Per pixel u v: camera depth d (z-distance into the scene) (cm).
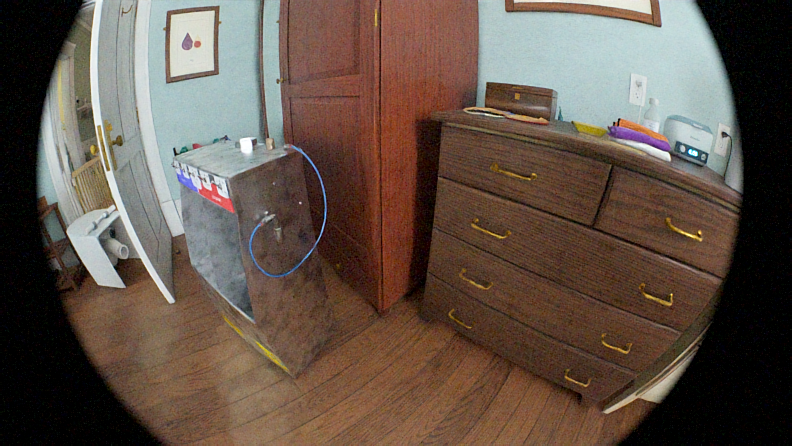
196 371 52.9
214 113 145.4
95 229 63.9
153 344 53.9
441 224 71.3
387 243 78.6
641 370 23.5
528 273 52.6
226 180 40.3
